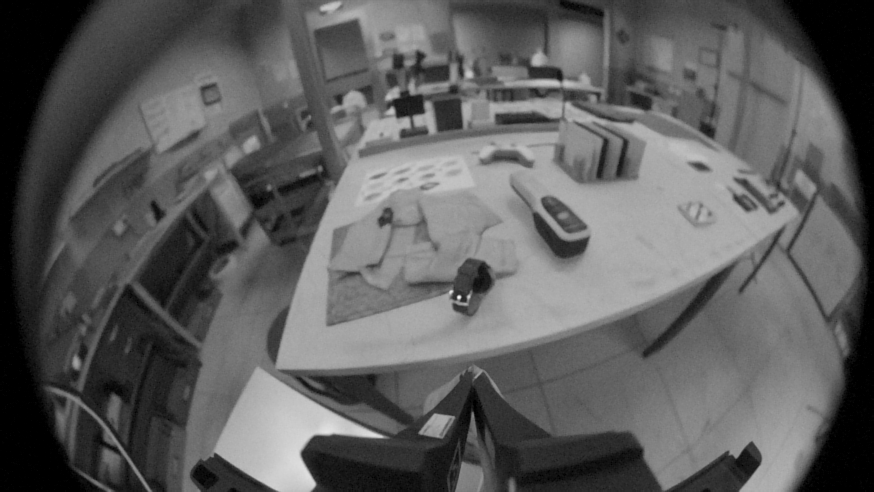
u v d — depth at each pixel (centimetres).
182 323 122.5
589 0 204.0
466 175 61.8
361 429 20.1
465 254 39.1
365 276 38.8
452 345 30.0
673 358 77.8
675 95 221.0
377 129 112.6
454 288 28.4
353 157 85.8
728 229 34.7
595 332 99.8
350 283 39.3
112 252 67.2
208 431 72.1
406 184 62.3
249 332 122.4
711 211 38.9
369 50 266.5
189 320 131.1
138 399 59.5
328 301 37.0
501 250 40.2
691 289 100.3
